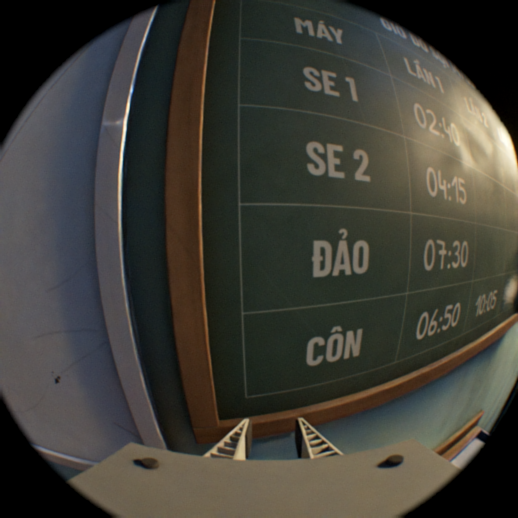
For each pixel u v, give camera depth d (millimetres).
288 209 167
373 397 208
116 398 162
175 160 138
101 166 129
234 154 153
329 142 165
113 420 164
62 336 145
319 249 176
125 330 150
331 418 200
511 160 240
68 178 129
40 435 147
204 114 143
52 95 108
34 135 112
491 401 401
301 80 151
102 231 137
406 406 257
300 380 193
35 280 134
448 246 209
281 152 159
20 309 132
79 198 134
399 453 59
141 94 140
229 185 156
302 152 162
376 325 200
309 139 161
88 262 143
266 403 190
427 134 184
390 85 167
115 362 152
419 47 166
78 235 138
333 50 150
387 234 188
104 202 134
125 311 149
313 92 155
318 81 154
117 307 147
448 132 190
